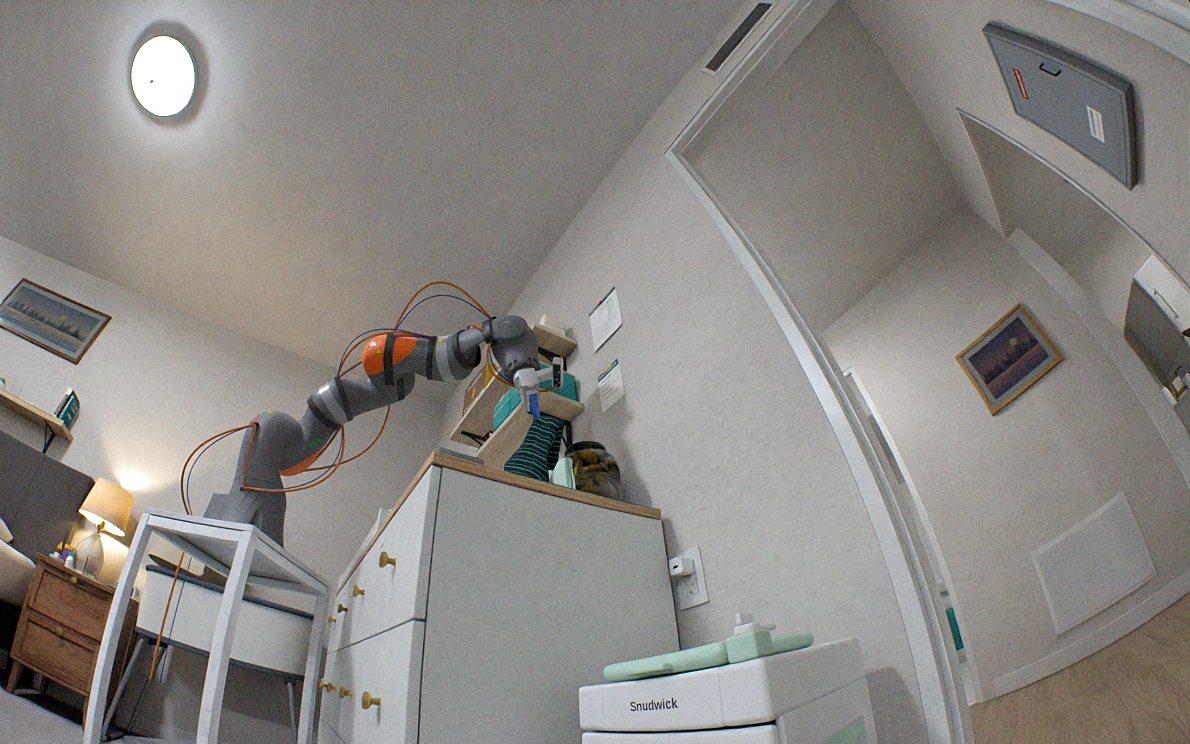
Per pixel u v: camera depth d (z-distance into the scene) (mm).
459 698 460
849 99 1395
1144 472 582
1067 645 689
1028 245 1268
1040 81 436
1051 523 972
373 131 1599
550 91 1512
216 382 2186
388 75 1414
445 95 1506
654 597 723
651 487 945
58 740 487
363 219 1936
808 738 261
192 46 1119
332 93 1439
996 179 1174
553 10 1248
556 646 574
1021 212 1600
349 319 2431
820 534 553
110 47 961
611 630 637
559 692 528
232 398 2200
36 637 728
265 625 1315
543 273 2115
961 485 1461
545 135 1664
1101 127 317
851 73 1297
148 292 2115
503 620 560
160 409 1882
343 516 2217
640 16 1254
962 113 985
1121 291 1267
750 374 793
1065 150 538
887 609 413
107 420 1640
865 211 1838
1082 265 1616
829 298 2324
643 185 1460
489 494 679
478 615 547
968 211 1644
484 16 1259
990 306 1487
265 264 2080
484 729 447
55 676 707
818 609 506
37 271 1624
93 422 1578
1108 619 553
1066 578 816
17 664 609
